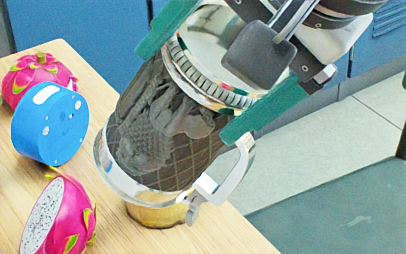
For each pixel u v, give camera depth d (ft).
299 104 6.733
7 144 2.829
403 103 6.995
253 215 3.675
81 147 2.801
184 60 1.572
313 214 3.666
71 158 2.751
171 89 1.618
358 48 6.691
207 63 1.569
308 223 3.618
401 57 7.282
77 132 2.725
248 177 6.224
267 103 1.471
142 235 2.426
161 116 1.669
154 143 1.722
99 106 3.009
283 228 3.596
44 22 4.682
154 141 1.714
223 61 1.063
